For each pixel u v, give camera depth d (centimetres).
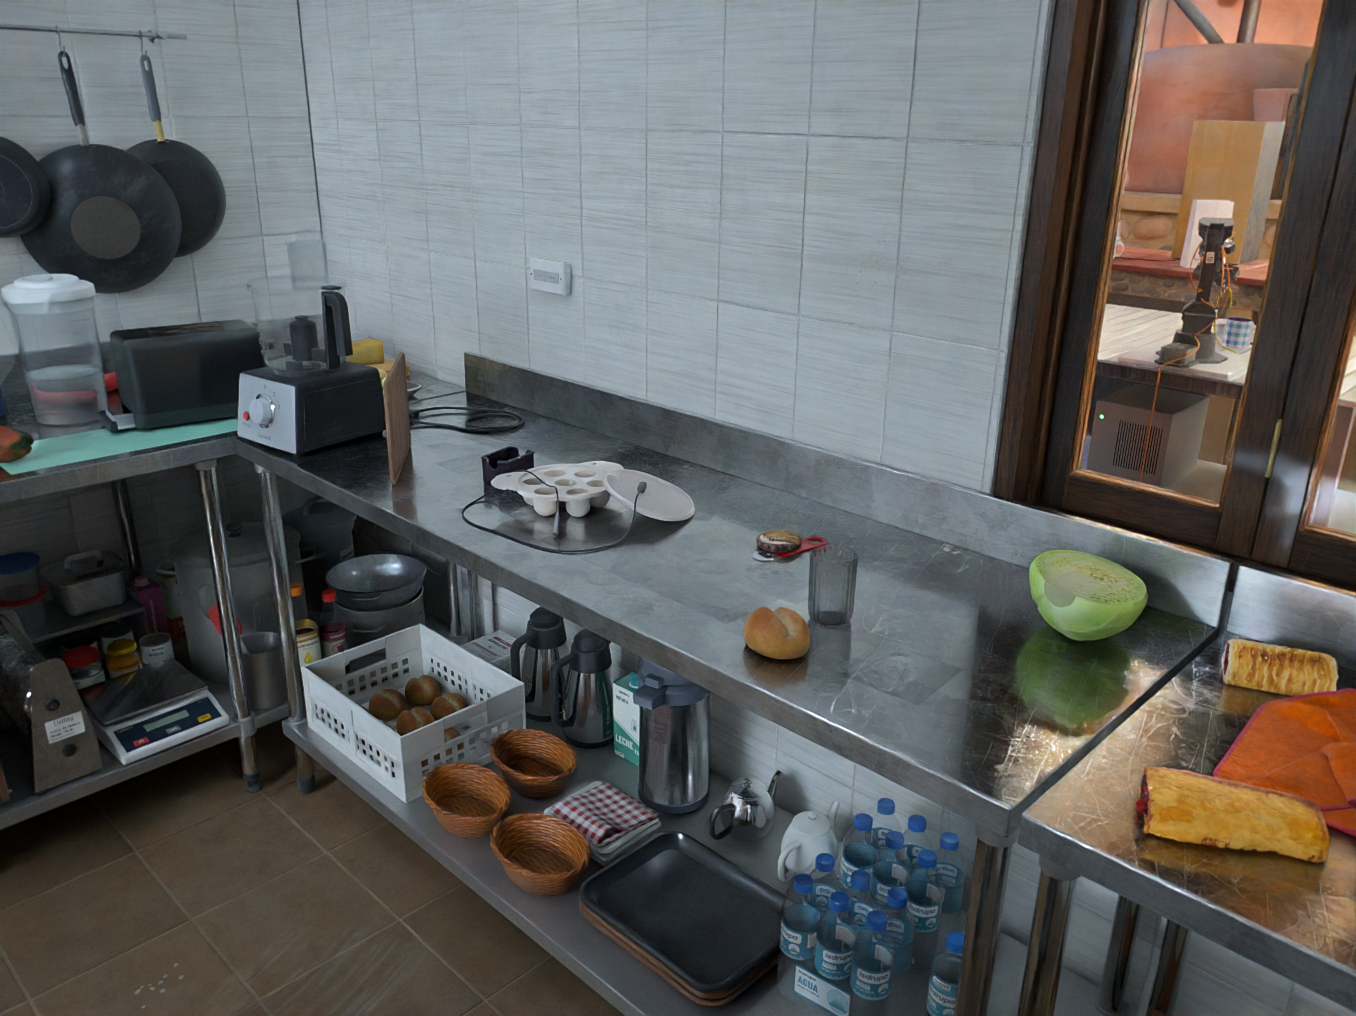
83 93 255.5
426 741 223.9
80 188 249.9
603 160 219.4
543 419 245.8
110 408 248.8
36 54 246.7
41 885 228.4
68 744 226.5
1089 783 115.4
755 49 186.3
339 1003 199.7
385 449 222.7
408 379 279.4
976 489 177.1
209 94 275.8
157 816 251.0
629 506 181.6
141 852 238.8
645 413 223.7
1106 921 180.1
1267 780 114.1
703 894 195.0
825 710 128.6
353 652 254.3
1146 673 138.3
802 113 182.8
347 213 294.7
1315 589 140.6
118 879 230.6
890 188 174.4
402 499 194.7
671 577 164.3
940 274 171.9
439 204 263.3
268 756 274.7
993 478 175.1
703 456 214.7
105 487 282.6
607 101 214.6
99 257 257.0
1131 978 179.3
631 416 227.0
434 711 251.4
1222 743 123.1
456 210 259.1
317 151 297.6
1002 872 118.5
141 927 217.3
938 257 171.4
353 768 235.9
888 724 125.8
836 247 184.7
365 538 334.8
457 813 220.7
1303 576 153.4
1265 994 163.4
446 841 213.1
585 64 216.3
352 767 236.3
